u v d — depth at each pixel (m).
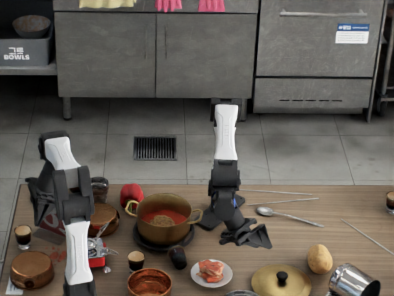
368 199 3.088
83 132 4.810
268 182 4.484
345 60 4.738
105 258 2.797
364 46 4.700
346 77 4.816
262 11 4.578
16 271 2.659
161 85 4.764
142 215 2.910
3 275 2.719
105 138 4.769
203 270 2.704
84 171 2.359
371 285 2.660
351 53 4.718
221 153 2.622
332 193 3.111
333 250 2.860
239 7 4.554
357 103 4.880
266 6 4.565
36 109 4.988
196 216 2.983
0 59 4.689
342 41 4.680
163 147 4.706
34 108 4.997
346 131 4.894
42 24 5.024
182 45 4.647
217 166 2.601
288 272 2.736
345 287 2.599
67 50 4.640
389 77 4.959
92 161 4.590
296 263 2.803
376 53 4.760
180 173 4.525
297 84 4.808
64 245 2.842
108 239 2.872
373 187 3.147
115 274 2.737
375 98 5.195
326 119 4.990
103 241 2.864
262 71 4.755
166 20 4.572
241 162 4.621
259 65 4.737
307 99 4.857
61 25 4.567
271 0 4.549
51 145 2.486
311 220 2.983
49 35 4.666
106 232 2.874
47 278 2.675
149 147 4.702
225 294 2.679
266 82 4.795
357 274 2.608
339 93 4.845
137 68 4.707
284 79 4.789
